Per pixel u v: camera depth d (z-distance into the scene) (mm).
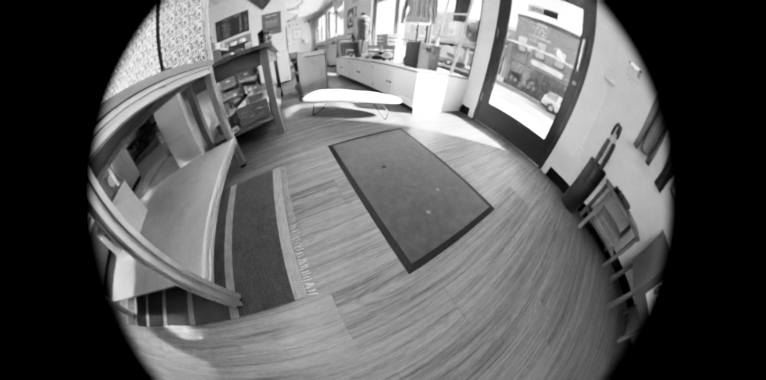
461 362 344
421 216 751
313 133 1224
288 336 386
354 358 368
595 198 615
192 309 302
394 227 708
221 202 720
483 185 926
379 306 499
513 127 1291
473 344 385
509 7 563
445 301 509
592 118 488
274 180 858
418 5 1057
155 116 329
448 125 1459
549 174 1074
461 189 881
